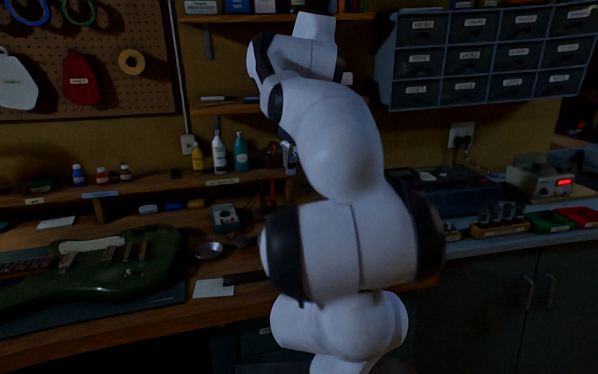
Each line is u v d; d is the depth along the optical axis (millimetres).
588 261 1453
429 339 1416
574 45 1576
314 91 521
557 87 1618
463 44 1466
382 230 424
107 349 999
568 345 1591
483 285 1384
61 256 1122
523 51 1534
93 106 1368
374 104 1604
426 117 1712
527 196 1609
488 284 1387
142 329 939
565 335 1568
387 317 463
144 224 1395
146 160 1494
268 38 684
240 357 1097
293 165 964
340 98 491
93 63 1323
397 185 477
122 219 1434
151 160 1499
